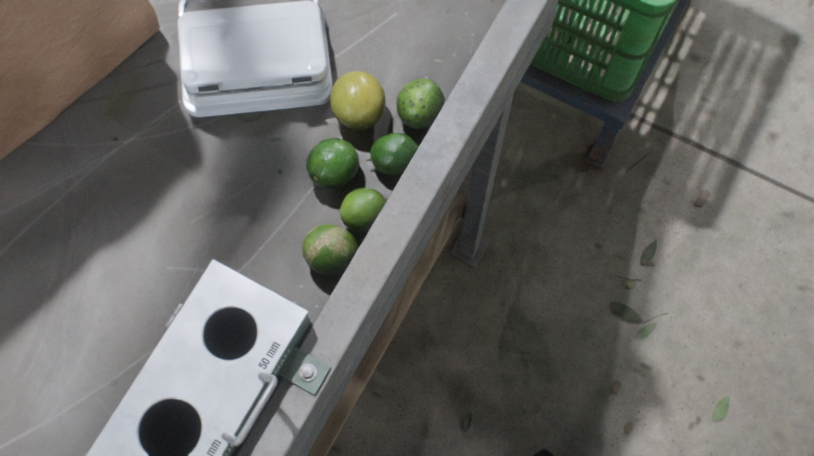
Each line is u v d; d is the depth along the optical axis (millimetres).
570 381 1630
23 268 970
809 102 1810
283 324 841
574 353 1647
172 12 1074
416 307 1679
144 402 818
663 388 1624
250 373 826
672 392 1621
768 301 1675
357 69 1046
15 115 974
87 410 919
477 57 970
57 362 935
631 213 1736
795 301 1674
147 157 1012
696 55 1849
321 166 954
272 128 1022
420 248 996
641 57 1445
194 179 1002
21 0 868
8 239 981
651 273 1696
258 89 995
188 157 1011
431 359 1646
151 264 970
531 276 1697
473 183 1381
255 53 987
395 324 1461
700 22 1875
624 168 1767
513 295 1685
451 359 1646
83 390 925
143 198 995
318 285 959
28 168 1009
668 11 1333
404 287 1482
